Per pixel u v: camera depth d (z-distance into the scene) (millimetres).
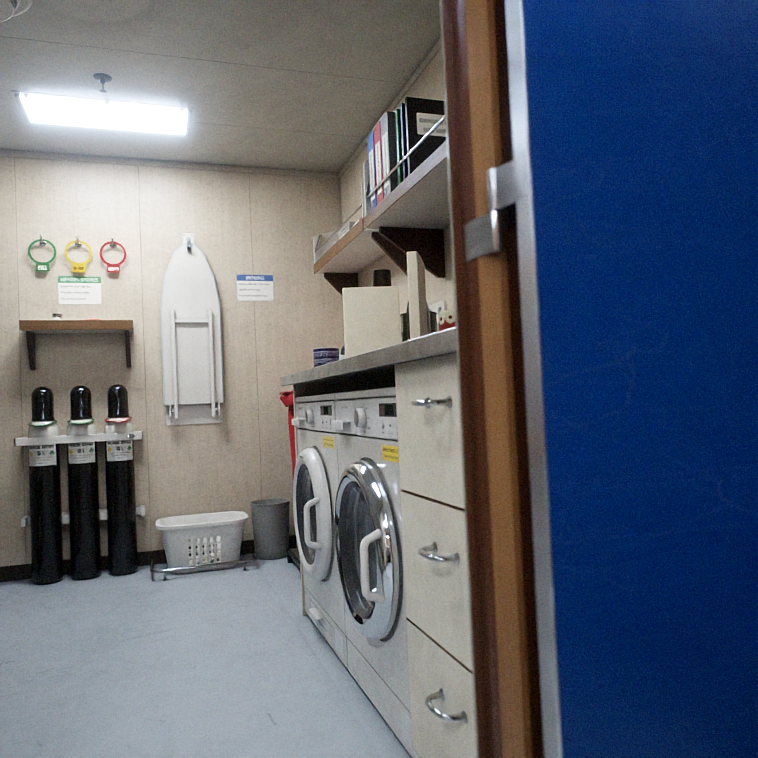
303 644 2256
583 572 736
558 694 725
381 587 1503
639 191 771
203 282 3646
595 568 740
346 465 1914
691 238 783
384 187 2328
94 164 3533
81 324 3322
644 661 748
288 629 2414
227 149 3529
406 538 1388
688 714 758
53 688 1984
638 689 745
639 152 773
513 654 810
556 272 744
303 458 2255
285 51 2579
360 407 1748
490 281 827
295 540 3779
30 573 3348
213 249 3711
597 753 731
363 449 1749
